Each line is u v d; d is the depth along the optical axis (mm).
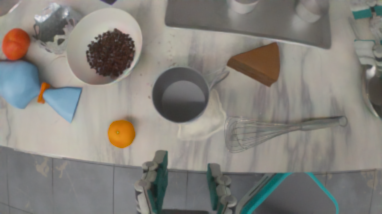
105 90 579
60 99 556
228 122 517
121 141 517
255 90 569
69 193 1417
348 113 557
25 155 1450
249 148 556
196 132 563
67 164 1437
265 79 526
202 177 1411
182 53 583
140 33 518
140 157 560
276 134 557
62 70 588
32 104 581
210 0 593
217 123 564
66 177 1428
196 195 1400
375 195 1353
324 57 573
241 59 504
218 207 235
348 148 547
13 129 575
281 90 567
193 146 560
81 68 552
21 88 501
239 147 556
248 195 1302
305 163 547
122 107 573
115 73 570
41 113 577
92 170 1430
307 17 558
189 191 1404
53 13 587
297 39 577
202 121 564
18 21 611
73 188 1420
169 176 1416
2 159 1450
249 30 582
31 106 580
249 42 582
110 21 562
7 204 1413
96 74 565
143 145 563
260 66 503
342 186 1373
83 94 579
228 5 584
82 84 582
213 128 563
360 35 578
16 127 576
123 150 562
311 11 580
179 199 1400
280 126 559
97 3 605
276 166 549
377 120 551
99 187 1418
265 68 502
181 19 589
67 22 582
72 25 580
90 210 1403
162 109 566
